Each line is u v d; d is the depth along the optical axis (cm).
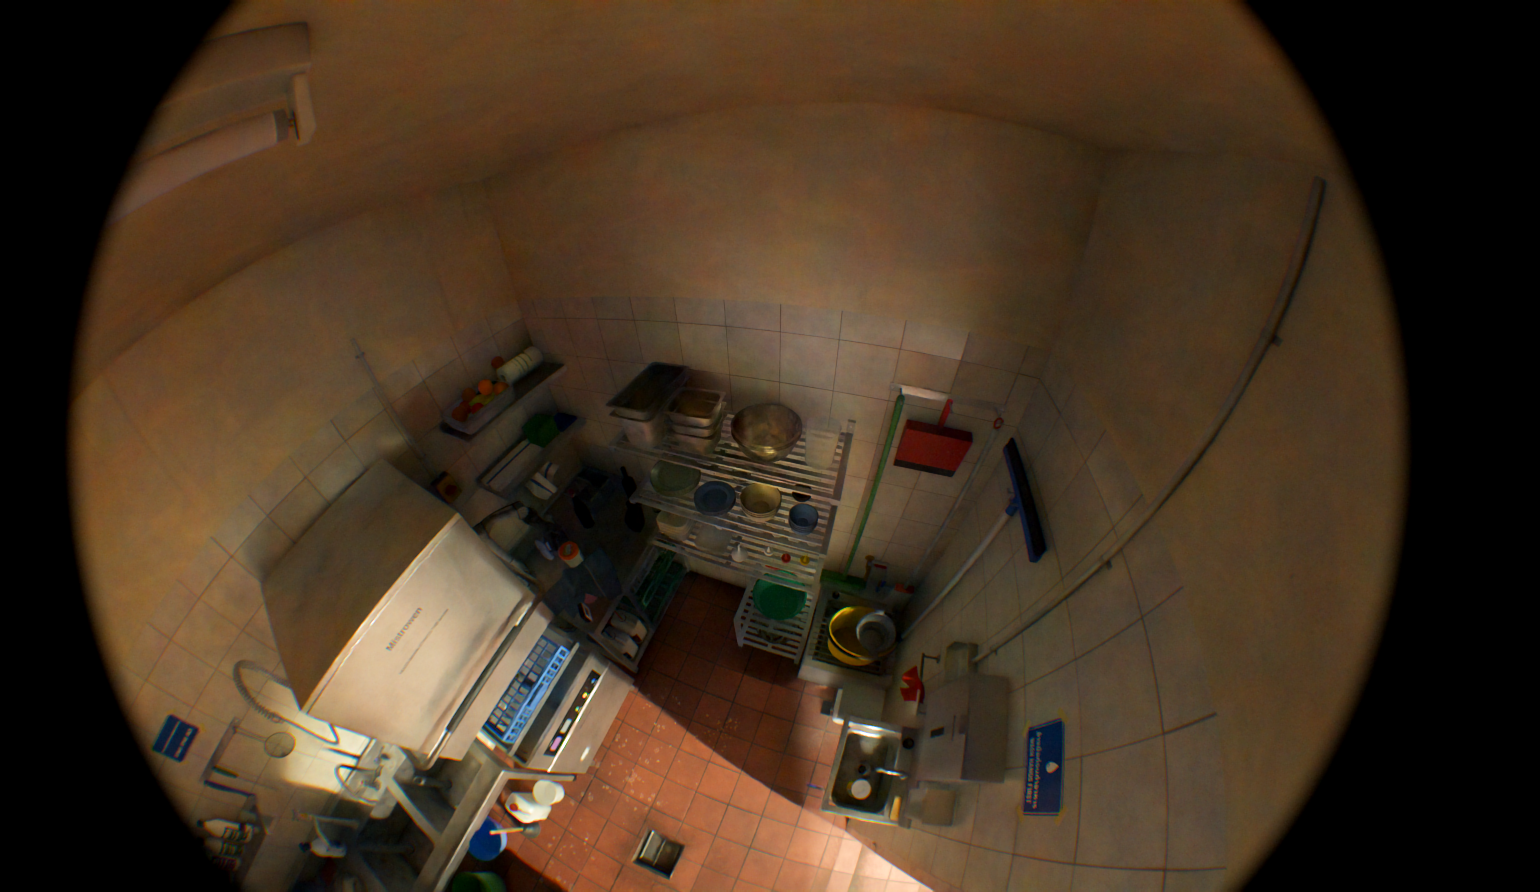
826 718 177.2
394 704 53.6
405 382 104.7
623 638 190.3
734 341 124.2
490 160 78.7
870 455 134.5
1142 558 37.6
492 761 96.0
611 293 128.5
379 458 98.4
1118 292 50.5
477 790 84.7
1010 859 31.0
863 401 120.7
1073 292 70.0
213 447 37.6
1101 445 56.0
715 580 257.6
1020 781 43.5
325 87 10.6
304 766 45.9
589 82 40.4
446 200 97.8
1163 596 30.3
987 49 23.4
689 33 28.5
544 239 121.2
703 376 139.5
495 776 91.3
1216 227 20.5
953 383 103.4
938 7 17.6
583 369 162.2
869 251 88.8
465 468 139.1
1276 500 13.6
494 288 134.1
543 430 162.7
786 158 79.6
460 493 133.3
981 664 84.2
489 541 141.6
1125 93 17.8
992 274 78.6
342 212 54.8
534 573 170.1
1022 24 15.3
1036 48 18.6
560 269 128.6
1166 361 37.0
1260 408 17.1
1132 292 45.6
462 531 77.4
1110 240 51.0
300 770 43.3
